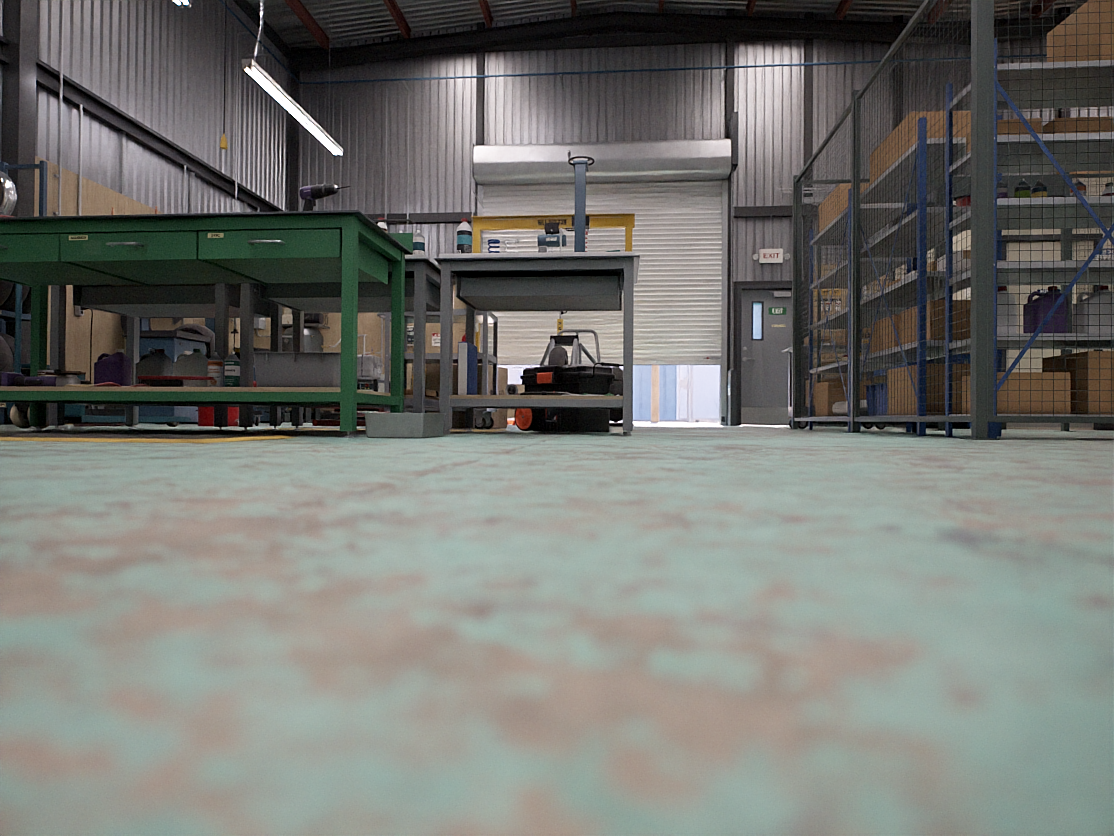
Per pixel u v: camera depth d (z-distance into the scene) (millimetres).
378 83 11065
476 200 10826
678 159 10105
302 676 215
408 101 10893
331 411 11102
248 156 10063
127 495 701
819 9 10327
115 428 4456
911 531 508
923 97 10308
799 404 6581
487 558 398
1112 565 391
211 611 286
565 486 828
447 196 10967
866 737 176
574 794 148
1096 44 3242
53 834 133
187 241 2877
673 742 173
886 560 401
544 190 10686
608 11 10751
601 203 10620
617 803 145
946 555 417
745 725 183
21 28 6039
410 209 10996
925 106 10323
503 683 210
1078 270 3348
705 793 149
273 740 172
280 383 3135
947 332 3596
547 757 164
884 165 4696
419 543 444
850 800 147
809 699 200
